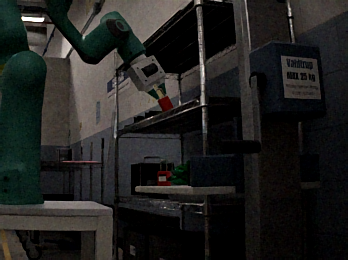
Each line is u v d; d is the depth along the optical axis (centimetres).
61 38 880.9
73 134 687.3
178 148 296.3
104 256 93.4
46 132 723.7
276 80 88.0
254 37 100.7
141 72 150.2
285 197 92.9
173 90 312.0
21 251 376.4
